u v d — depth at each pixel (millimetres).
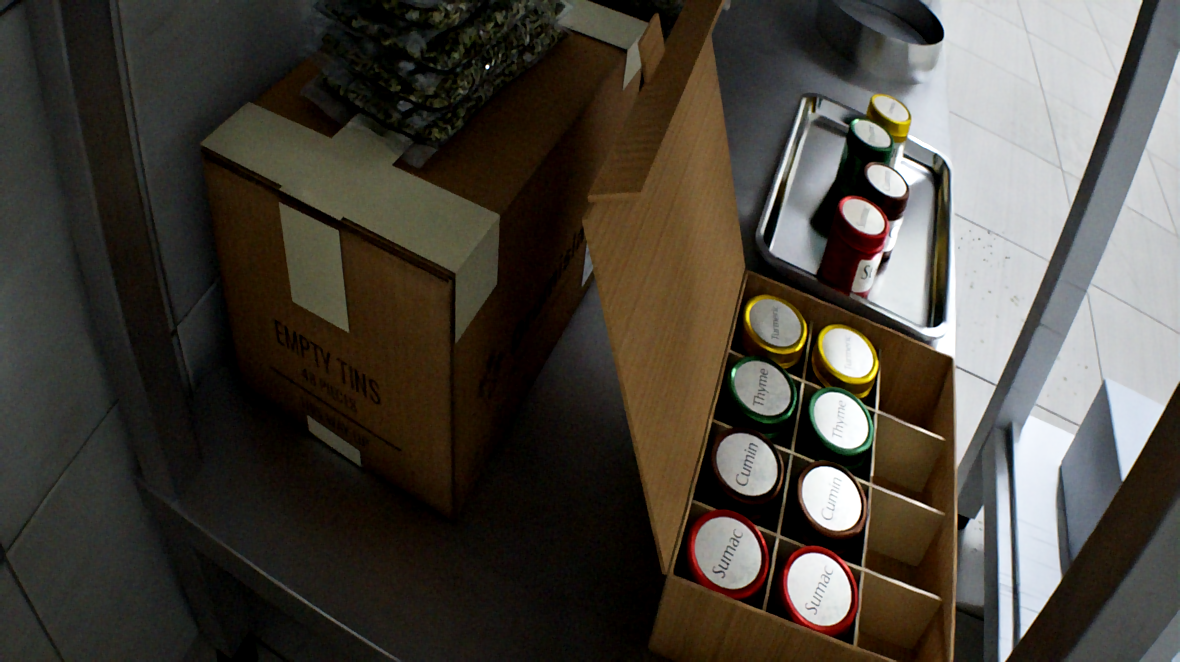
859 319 604
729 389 551
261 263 494
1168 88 1969
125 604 559
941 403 592
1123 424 622
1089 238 632
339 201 447
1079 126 1610
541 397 613
